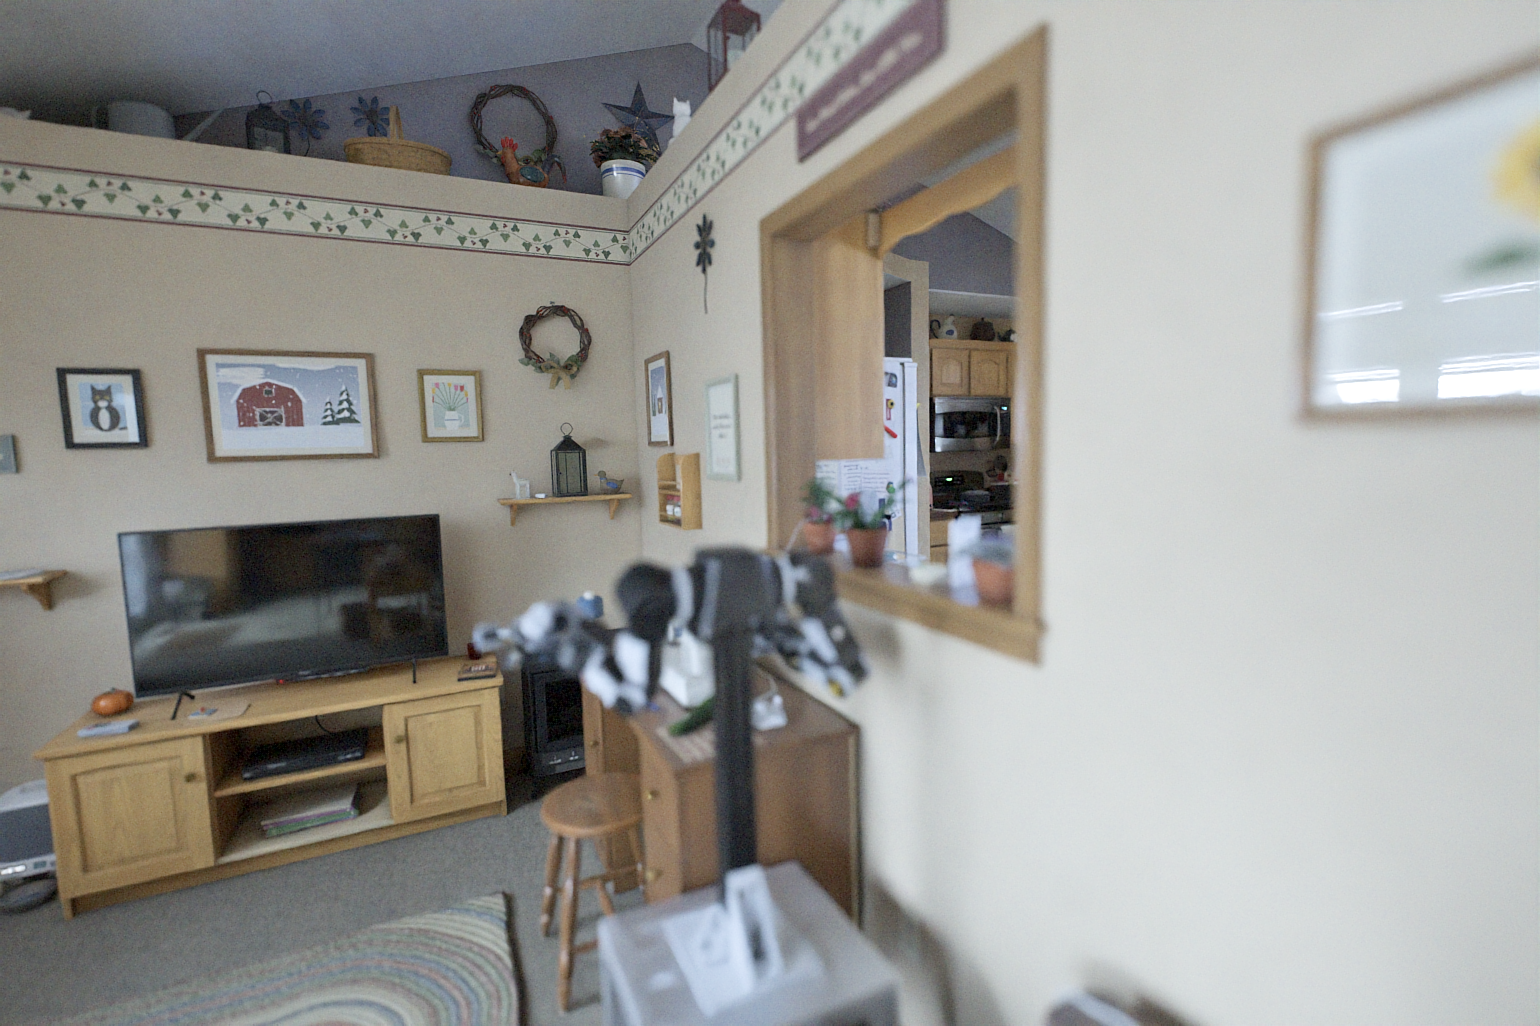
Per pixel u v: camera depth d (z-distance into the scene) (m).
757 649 1.593
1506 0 0.644
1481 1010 0.704
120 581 2.561
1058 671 1.156
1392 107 0.703
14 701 2.460
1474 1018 0.709
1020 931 1.272
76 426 2.470
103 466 2.518
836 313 2.170
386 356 2.877
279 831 2.496
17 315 2.393
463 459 3.030
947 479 5.754
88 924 2.191
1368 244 0.737
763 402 2.052
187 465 2.621
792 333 2.014
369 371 2.834
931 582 1.518
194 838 2.323
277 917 2.199
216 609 2.473
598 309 3.233
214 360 2.624
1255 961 0.900
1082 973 1.152
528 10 3.114
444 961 1.977
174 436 2.598
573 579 3.272
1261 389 0.850
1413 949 0.751
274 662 2.559
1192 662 0.950
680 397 2.757
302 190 2.714
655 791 1.629
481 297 3.015
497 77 3.540
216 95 2.967
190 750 2.301
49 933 2.154
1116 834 1.076
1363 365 0.748
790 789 1.625
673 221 2.700
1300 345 0.790
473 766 2.689
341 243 2.781
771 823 1.609
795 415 2.037
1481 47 0.660
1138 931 1.052
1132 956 1.064
